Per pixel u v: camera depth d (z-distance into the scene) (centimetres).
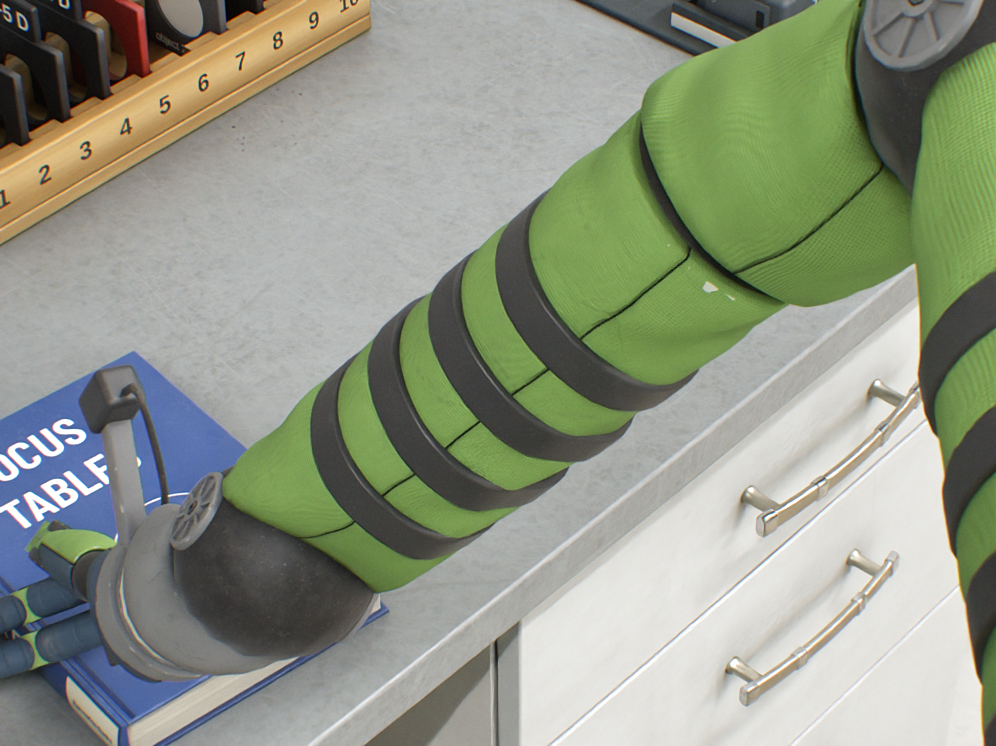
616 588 133.7
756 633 151.7
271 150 148.7
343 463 82.3
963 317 58.8
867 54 65.3
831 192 68.7
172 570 91.1
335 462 82.6
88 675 111.9
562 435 78.9
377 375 81.5
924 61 62.7
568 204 75.8
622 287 74.3
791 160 68.4
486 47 157.3
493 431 78.9
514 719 132.6
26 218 142.2
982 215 59.1
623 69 155.3
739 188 69.8
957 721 209.9
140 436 124.5
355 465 82.3
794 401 140.3
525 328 76.5
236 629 88.0
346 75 155.0
